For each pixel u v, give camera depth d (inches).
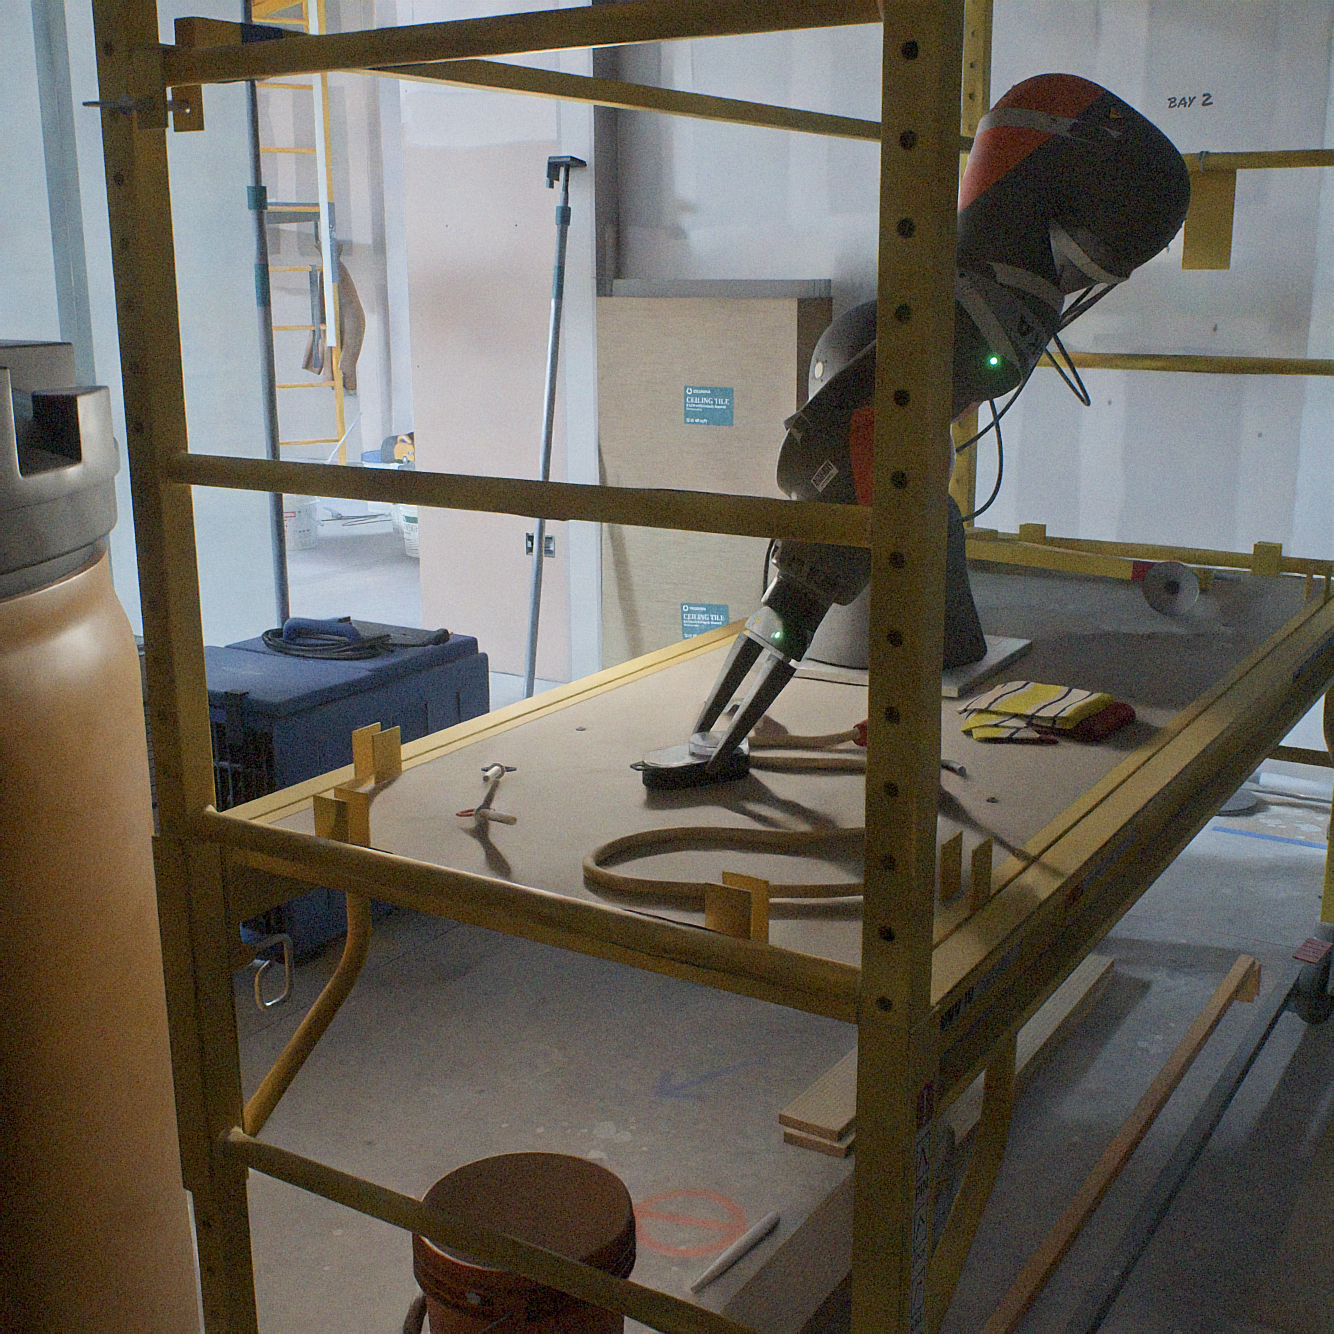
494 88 64.58
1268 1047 106.13
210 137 134.62
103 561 65.08
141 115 51.36
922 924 43.18
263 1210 88.62
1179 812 71.19
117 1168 63.74
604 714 73.76
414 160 194.33
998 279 61.90
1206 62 145.18
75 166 123.75
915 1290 45.64
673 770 62.80
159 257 53.40
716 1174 91.92
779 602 63.12
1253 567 104.90
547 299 188.29
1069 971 55.25
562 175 178.15
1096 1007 112.09
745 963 46.03
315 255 415.33
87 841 60.70
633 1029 109.44
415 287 198.22
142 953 65.92
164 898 58.63
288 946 63.51
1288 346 146.47
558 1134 96.27
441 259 195.24
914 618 40.76
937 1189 89.78
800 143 167.56
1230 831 146.20
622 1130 96.67
